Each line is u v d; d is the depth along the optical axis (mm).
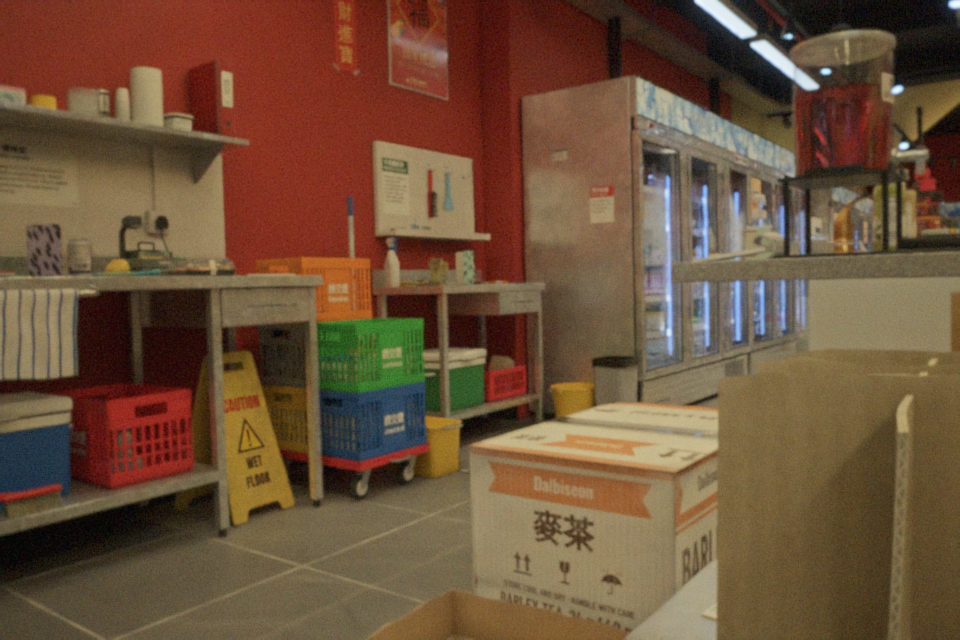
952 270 1218
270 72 3497
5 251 2591
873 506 202
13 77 2609
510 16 4684
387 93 4125
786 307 7089
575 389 4300
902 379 197
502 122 4731
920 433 194
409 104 4269
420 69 4330
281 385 3245
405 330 3191
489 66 4768
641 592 781
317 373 2960
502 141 4738
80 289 2195
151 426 2471
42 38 2685
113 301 2907
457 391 3971
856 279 1304
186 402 2576
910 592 195
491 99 4772
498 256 4798
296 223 3627
